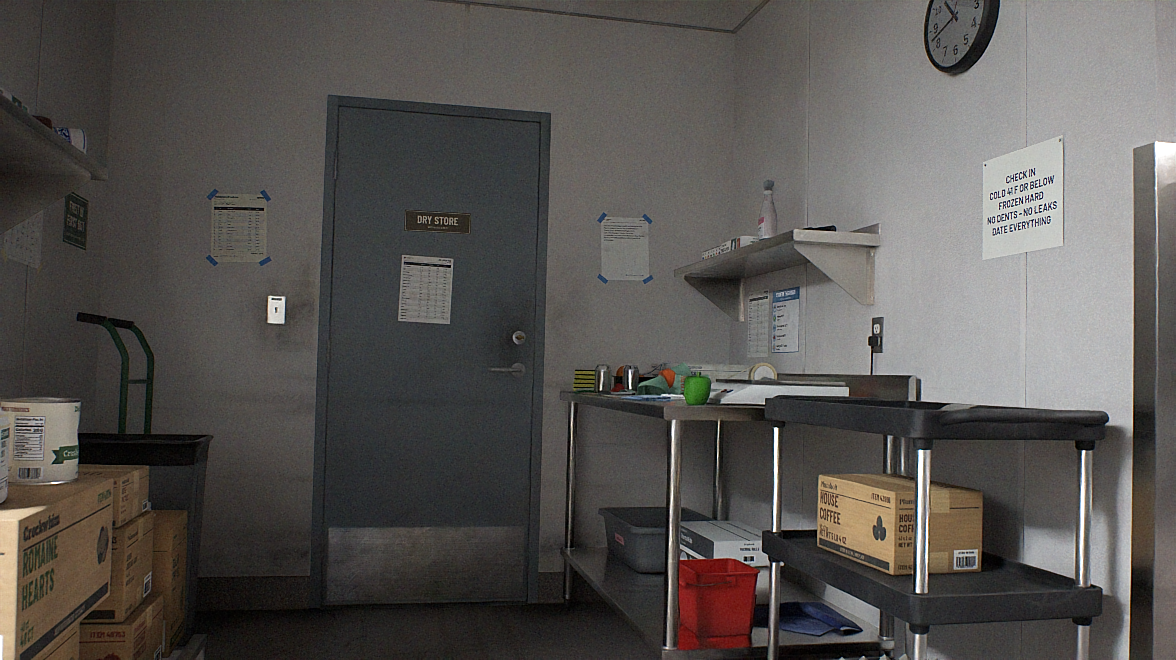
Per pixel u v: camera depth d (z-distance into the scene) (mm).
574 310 4040
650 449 4095
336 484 3799
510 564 3940
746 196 4044
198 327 3708
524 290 3990
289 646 3238
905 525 2060
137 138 3678
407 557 3850
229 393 3726
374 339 3849
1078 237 2070
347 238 3838
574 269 4046
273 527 3746
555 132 4046
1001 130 2348
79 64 3276
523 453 3968
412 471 3866
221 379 3721
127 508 2194
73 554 1788
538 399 3987
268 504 3745
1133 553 1878
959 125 2527
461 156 3949
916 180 2730
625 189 4106
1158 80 1863
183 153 3715
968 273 2469
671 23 4153
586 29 4090
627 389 3549
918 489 1798
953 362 2522
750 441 3909
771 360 3724
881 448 2875
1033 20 2236
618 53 4118
